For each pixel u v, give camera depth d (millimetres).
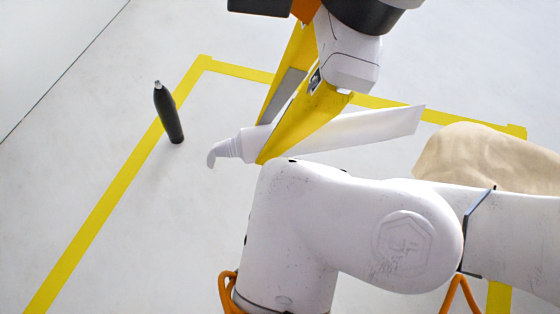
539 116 760
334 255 324
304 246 333
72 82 851
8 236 669
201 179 714
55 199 703
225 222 668
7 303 611
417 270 299
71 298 611
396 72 832
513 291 593
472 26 897
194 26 932
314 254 333
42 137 777
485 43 868
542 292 365
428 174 614
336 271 355
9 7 724
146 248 649
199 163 732
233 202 687
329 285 349
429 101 789
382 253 305
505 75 817
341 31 322
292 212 334
